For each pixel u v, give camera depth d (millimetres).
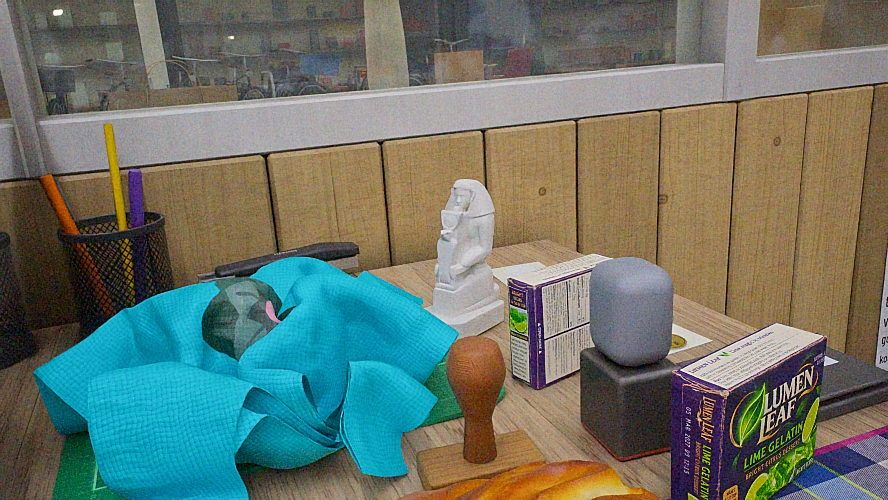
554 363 464
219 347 396
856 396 414
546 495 282
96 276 586
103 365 405
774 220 977
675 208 907
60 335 615
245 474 390
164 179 666
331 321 394
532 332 452
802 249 1012
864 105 989
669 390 374
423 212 775
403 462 380
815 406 351
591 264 481
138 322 406
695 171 905
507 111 788
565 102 814
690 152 895
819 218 1010
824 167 989
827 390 408
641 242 898
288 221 719
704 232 935
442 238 530
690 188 909
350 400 348
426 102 750
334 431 369
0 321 642
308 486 375
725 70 887
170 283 633
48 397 409
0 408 488
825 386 413
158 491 346
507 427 420
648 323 361
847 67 965
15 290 641
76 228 573
